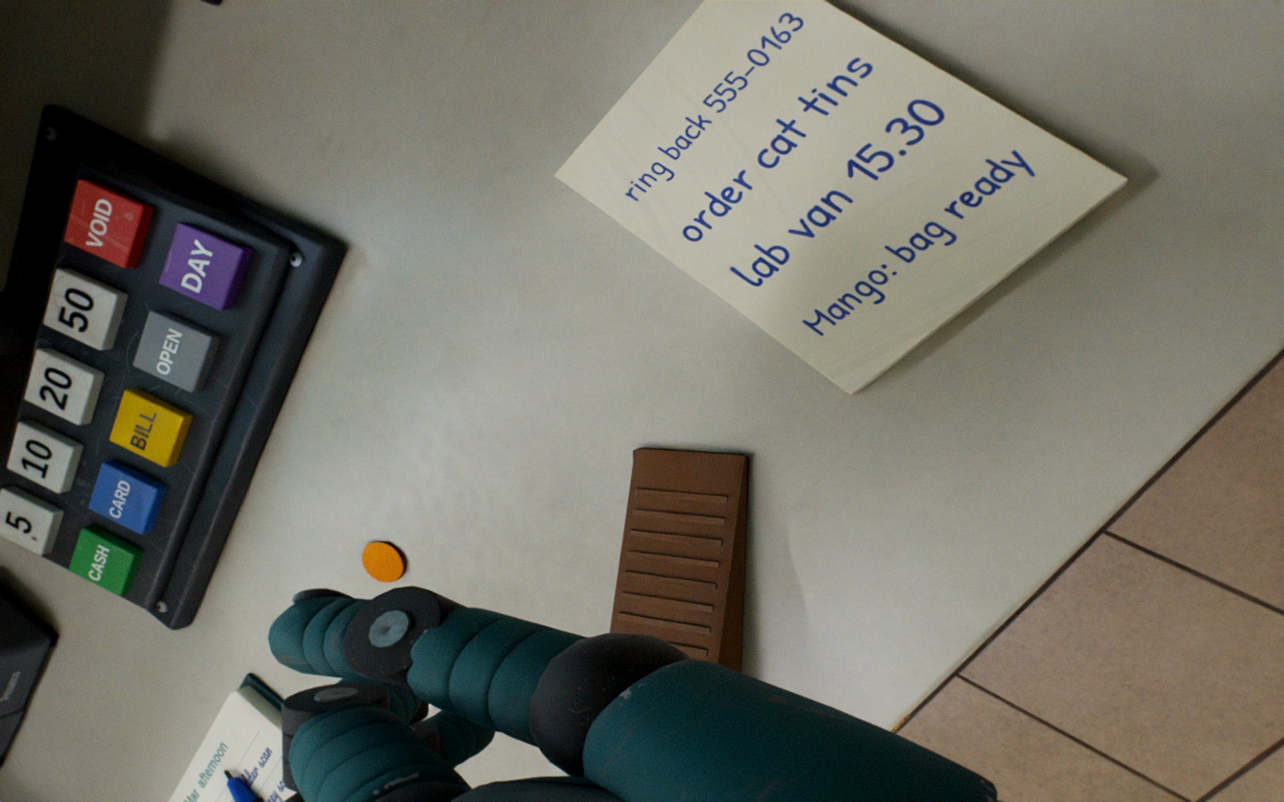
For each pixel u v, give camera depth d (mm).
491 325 303
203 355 341
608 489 291
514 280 295
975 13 215
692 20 241
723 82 240
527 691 94
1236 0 190
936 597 245
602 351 283
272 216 330
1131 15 200
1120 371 213
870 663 258
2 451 454
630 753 78
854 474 250
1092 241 211
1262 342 199
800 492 259
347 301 333
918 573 246
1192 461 848
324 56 317
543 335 293
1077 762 950
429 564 337
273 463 371
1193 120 197
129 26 365
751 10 233
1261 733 861
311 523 366
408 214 312
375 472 342
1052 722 955
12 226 433
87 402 368
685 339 268
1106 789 940
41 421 386
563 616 310
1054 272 216
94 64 380
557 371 293
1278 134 191
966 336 229
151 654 443
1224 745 878
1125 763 926
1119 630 906
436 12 291
